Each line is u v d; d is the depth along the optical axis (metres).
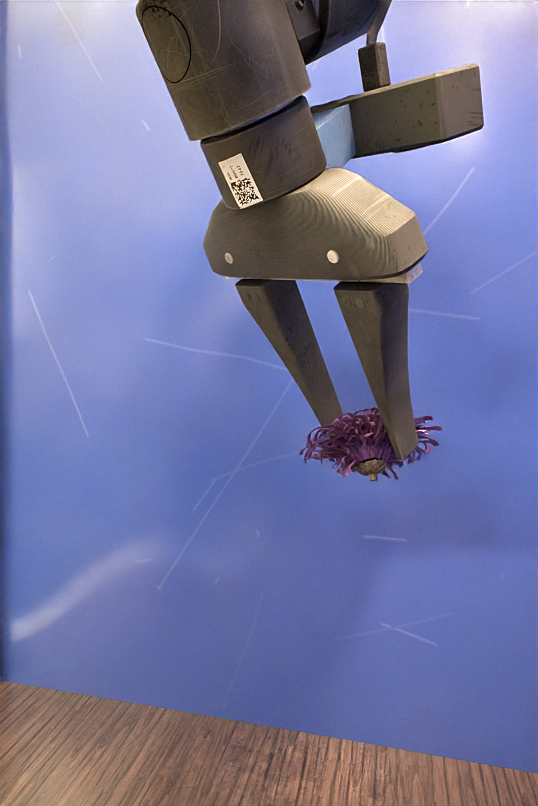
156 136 0.428
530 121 0.378
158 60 0.245
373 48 0.274
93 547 0.468
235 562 0.445
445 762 0.420
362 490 0.421
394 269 0.246
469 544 0.409
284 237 0.276
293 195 0.258
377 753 0.426
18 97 0.447
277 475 0.432
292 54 0.242
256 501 0.437
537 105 0.377
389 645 0.427
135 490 0.456
